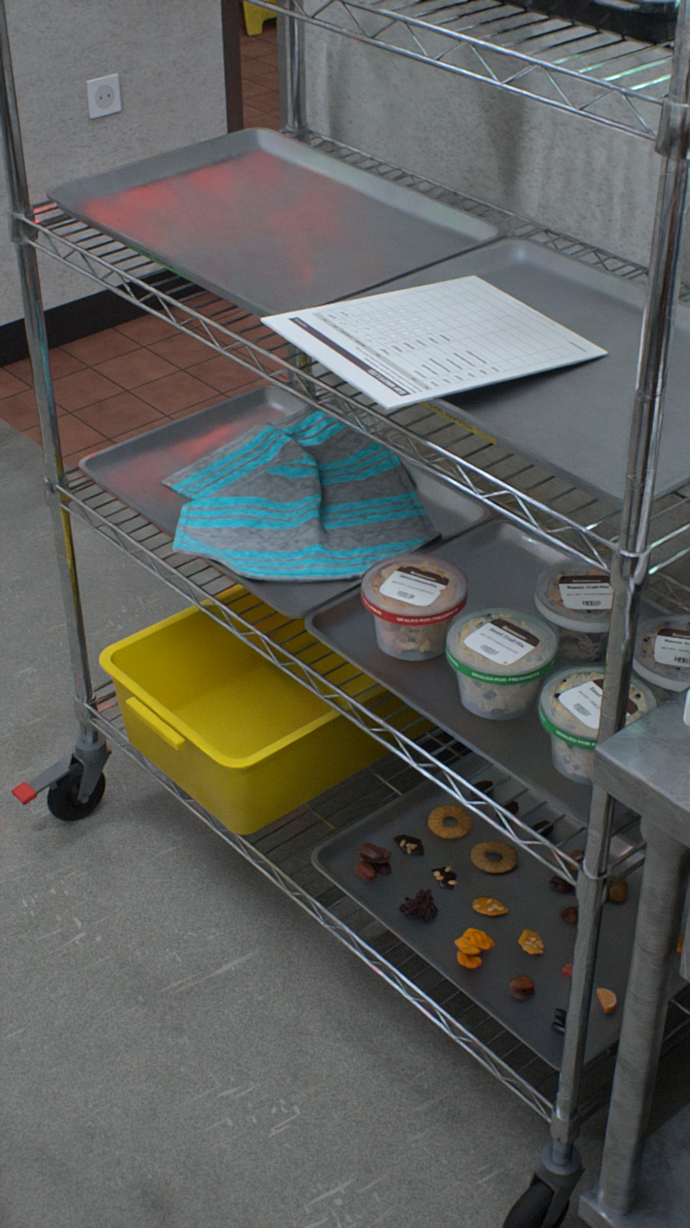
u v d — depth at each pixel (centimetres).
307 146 206.1
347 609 191.7
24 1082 211.6
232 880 240.8
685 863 140.4
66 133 356.7
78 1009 221.3
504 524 204.6
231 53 376.3
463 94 198.3
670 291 121.6
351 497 213.0
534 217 197.3
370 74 209.8
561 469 142.3
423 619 179.9
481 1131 205.2
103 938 231.7
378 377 154.4
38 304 202.8
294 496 211.8
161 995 223.2
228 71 378.0
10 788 257.3
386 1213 195.8
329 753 219.2
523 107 191.5
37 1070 213.1
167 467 220.1
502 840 215.6
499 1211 196.0
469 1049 191.7
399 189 195.1
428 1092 210.0
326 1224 194.6
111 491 211.4
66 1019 219.9
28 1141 204.3
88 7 346.4
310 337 160.6
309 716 236.4
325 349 158.6
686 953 137.8
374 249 185.5
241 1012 220.7
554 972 197.2
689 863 141.0
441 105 202.0
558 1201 187.0
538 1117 206.8
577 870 210.4
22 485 331.0
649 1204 171.9
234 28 373.7
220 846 246.6
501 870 210.3
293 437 225.6
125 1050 215.7
